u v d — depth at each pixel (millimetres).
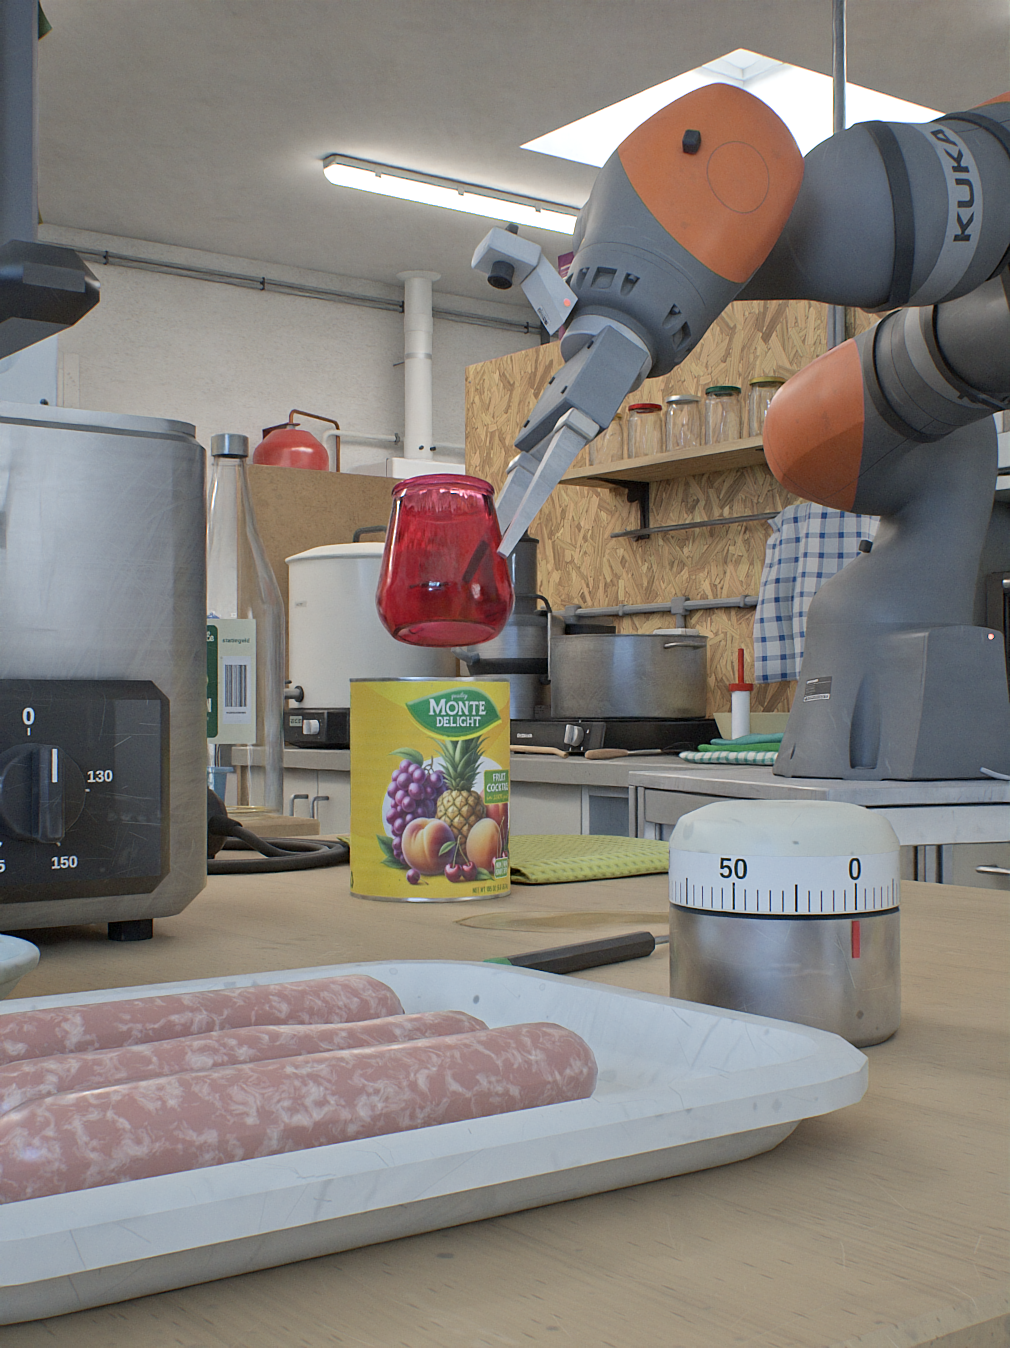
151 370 5839
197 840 632
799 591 3055
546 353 3779
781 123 1164
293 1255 264
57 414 600
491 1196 284
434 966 448
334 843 994
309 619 3471
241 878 867
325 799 3395
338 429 6244
